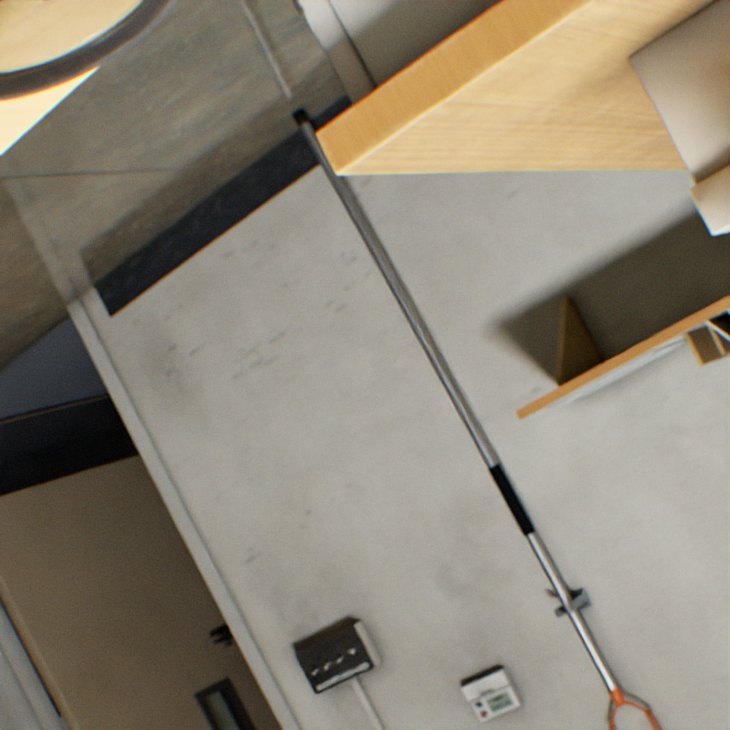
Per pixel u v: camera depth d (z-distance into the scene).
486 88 0.750
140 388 3.886
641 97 0.931
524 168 0.979
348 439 3.626
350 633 3.734
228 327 3.699
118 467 5.145
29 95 0.455
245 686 5.242
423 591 3.649
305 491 3.730
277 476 3.757
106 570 4.909
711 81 0.797
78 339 4.325
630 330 3.204
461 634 3.633
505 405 3.399
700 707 3.384
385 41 0.763
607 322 3.223
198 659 5.103
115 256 3.704
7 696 4.453
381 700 3.803
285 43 2.853
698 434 3.199
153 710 4.839
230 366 3.730
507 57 0.716
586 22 0.715
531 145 0.923
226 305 3.683
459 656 3.654
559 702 3.557
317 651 3.799
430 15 0.746
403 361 3.492
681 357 3.167
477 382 3.416
